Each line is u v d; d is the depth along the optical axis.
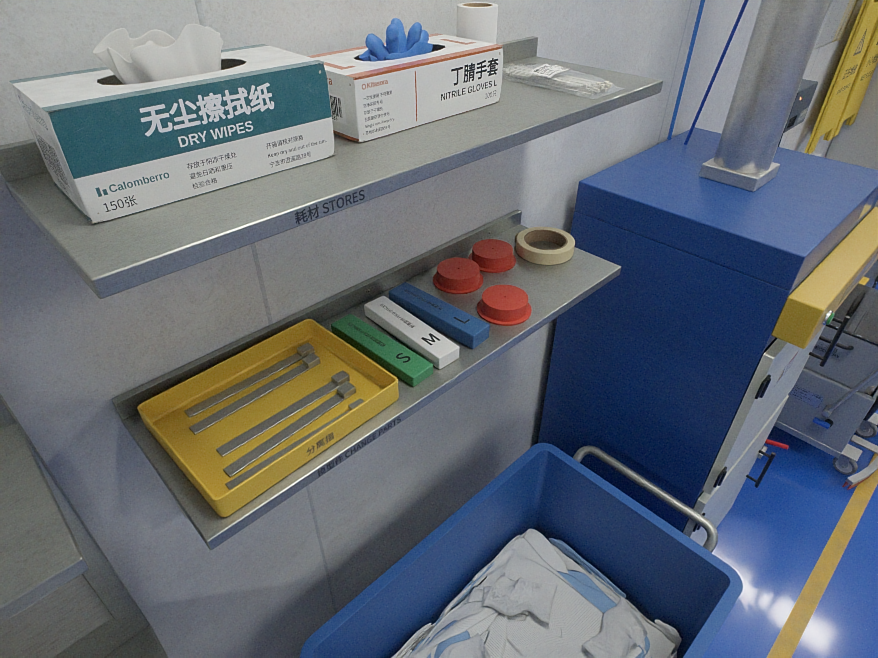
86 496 0.742
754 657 1.621
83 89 0.446
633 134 1.357
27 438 0.596
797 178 1.222
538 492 1.498
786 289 0.994
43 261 0.586
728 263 1.049
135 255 0.413
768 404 1.347
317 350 0.822
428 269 1.014
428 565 1.219
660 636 1.312
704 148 1.376
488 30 0.756
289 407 0.724
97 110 0.418
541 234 1.090
